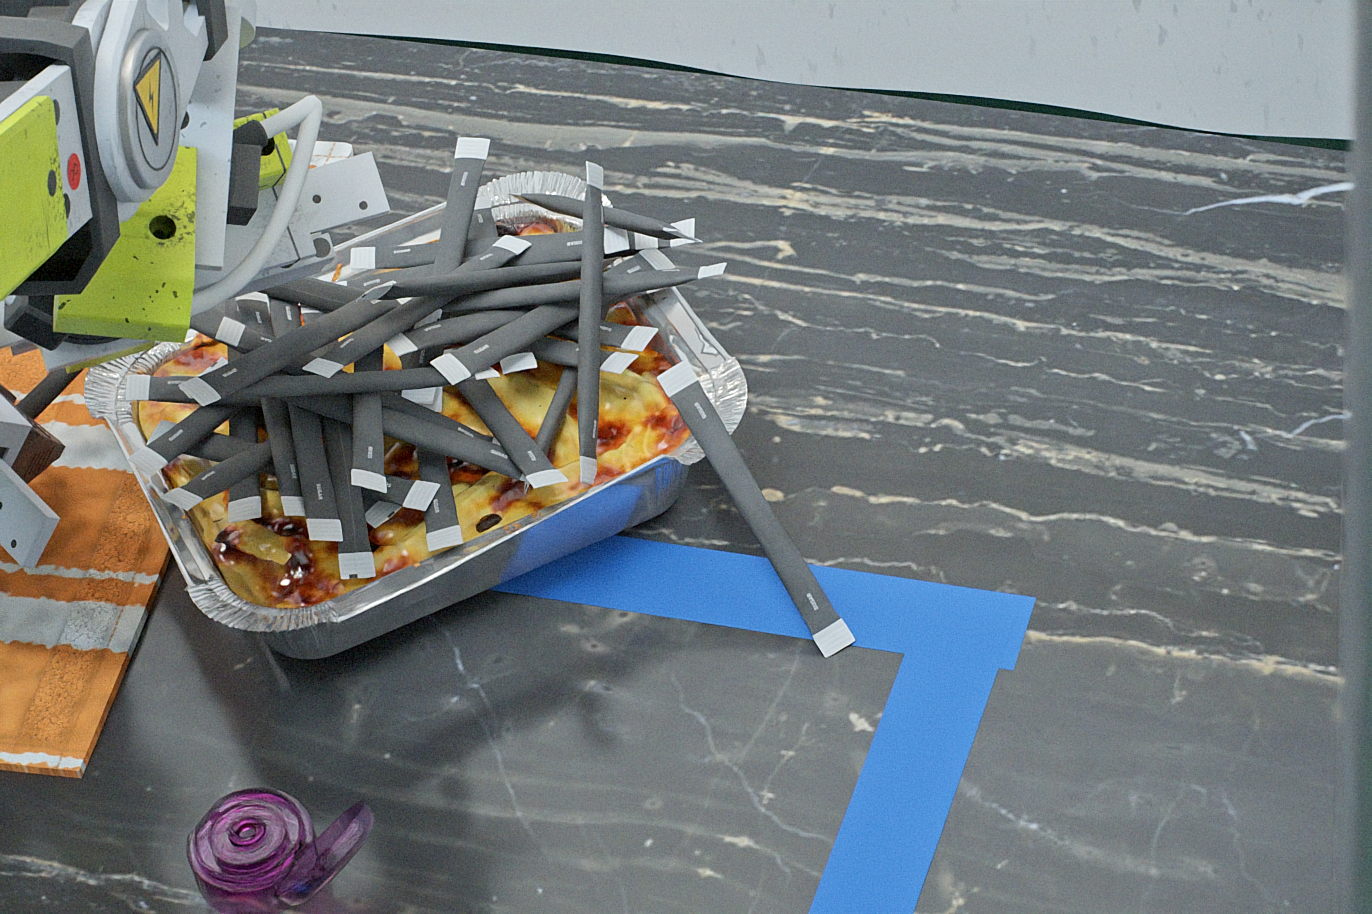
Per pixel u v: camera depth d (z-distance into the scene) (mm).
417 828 1159
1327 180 1323
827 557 1221
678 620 1209
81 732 1200
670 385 1196
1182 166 1338
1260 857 1108
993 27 1352
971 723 1161
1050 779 1141
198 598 1174
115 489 1280
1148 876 1109
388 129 1410
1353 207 138
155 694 1214
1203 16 1310
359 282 1257
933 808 1138
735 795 1152
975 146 1360
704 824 1146
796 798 1148
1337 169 1327
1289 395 1247
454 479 1216
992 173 1348
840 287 1314
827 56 1384
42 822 1179
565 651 1205
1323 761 1132
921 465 1246
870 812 1140
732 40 1394
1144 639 1177
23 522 1168
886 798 1143
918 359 1283
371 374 1185
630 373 1241
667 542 1235
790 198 1352
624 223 1235
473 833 1155
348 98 1427
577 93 1411
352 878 1147
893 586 1207
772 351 1295
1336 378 1250
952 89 1381
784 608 1206
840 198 1348
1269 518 1208
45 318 989
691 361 1240
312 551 1197
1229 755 1138
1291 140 1851
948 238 1325
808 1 1366
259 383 1168
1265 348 1265
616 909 1126
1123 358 1270
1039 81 1365
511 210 1306
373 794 1171
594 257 1210
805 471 1250
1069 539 1213
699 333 1247
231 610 1172
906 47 1372
